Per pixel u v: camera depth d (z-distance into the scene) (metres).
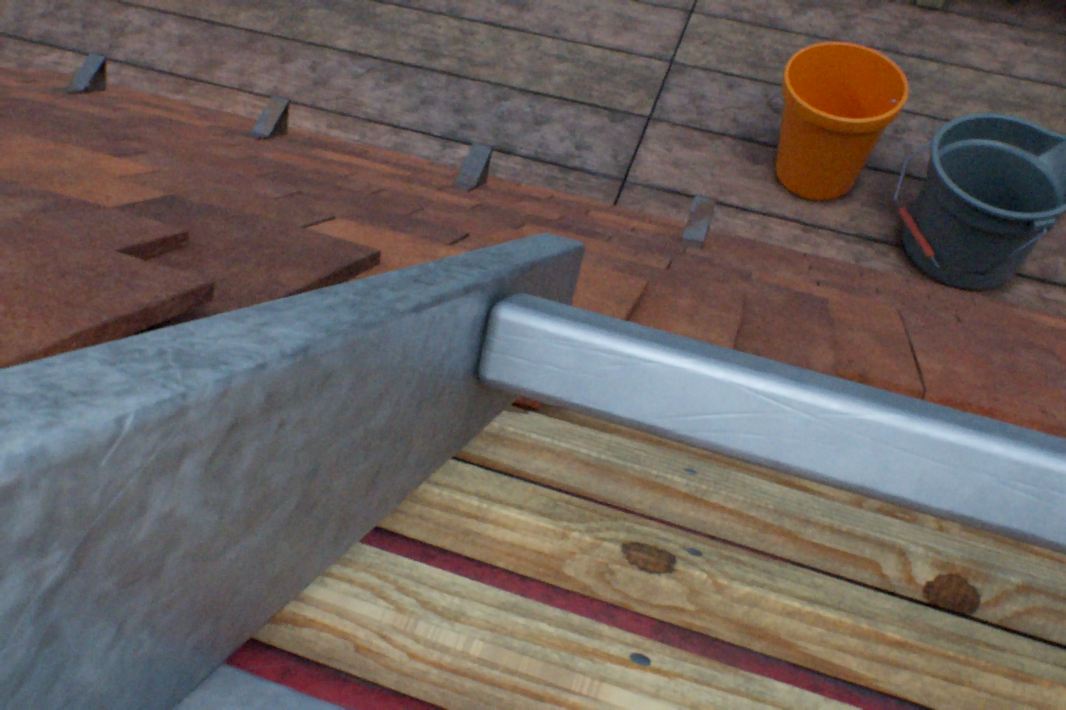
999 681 0.333
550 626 0.291
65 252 0.429
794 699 0.281
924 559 0.431
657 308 0.750
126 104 1.419
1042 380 0.859
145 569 0.130
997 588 0.425
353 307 0.196
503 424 0.474
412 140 2.250
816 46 2.011
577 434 0.485
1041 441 0.254
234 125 1.480
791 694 0.284
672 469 0.465
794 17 2.516
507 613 0.293
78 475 0.110
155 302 0.396
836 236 2.059
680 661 0.288
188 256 0.534
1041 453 0.245
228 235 0.585
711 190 2.144
